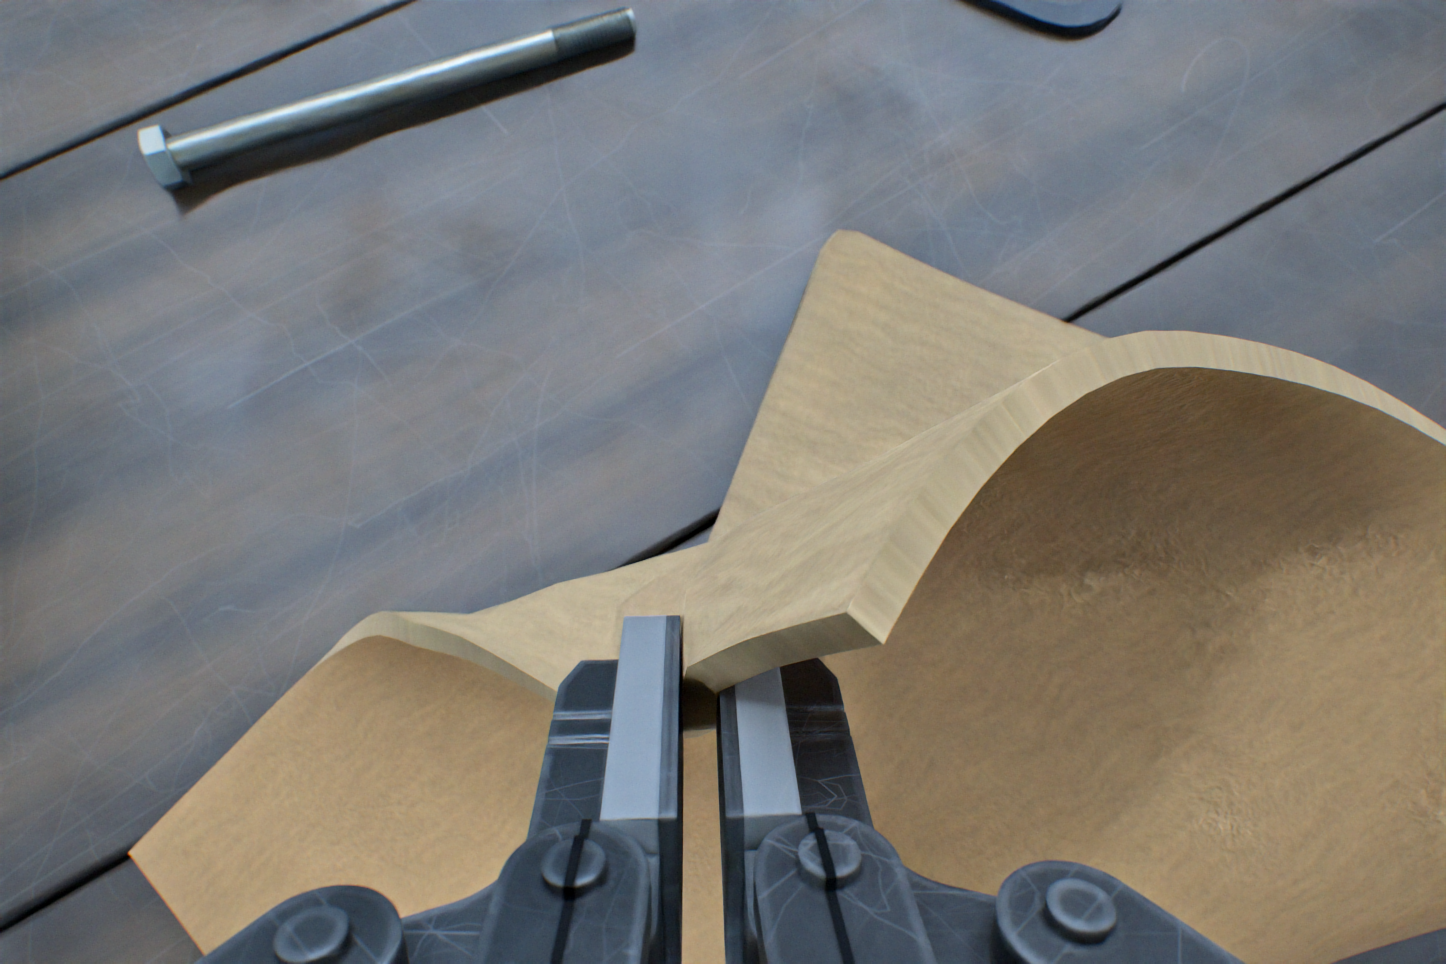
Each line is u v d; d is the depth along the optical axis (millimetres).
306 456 220
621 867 77
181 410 223
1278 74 260
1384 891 145
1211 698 140
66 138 247
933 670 154
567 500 218
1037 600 143
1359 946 154
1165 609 137
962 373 221
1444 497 120
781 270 238
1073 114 254
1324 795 140
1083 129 253
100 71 253
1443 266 241
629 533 216
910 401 219
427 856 178
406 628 158
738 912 89
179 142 234
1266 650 135
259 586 211
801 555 94
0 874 192
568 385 227
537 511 217
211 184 243
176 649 206
